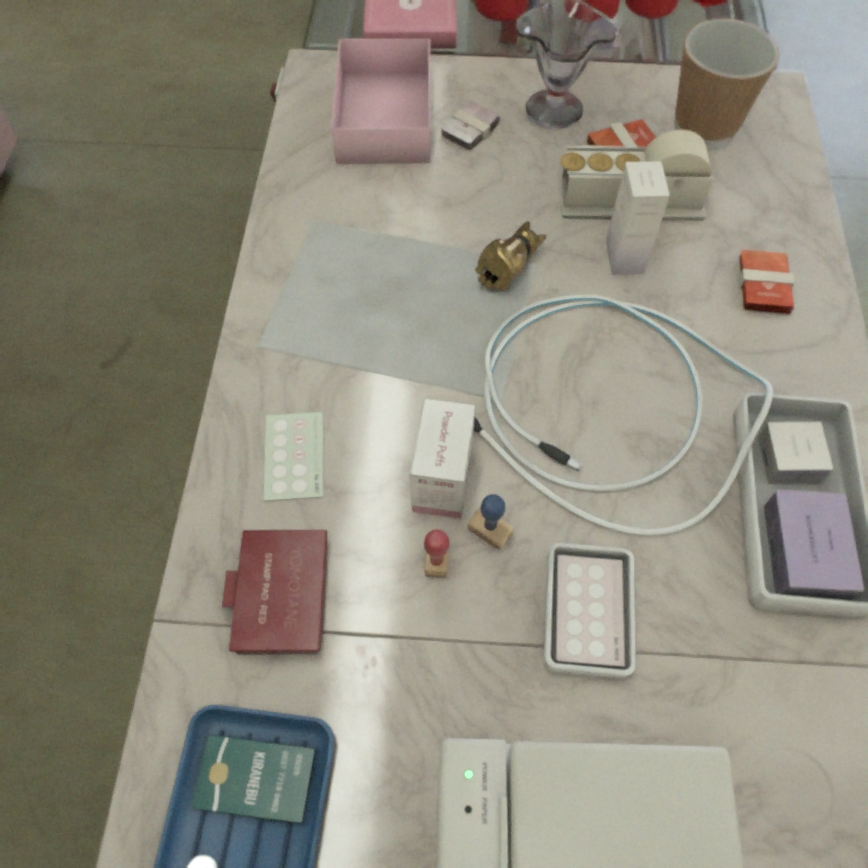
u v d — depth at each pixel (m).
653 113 1.023
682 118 0.973
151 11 2.616
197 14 2.608
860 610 0.689
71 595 1.679
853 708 0.675
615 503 0.765
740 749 0.659
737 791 0.644
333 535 0.750
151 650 0.699
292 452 0.789
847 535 0.707
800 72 1.062
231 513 0.760
